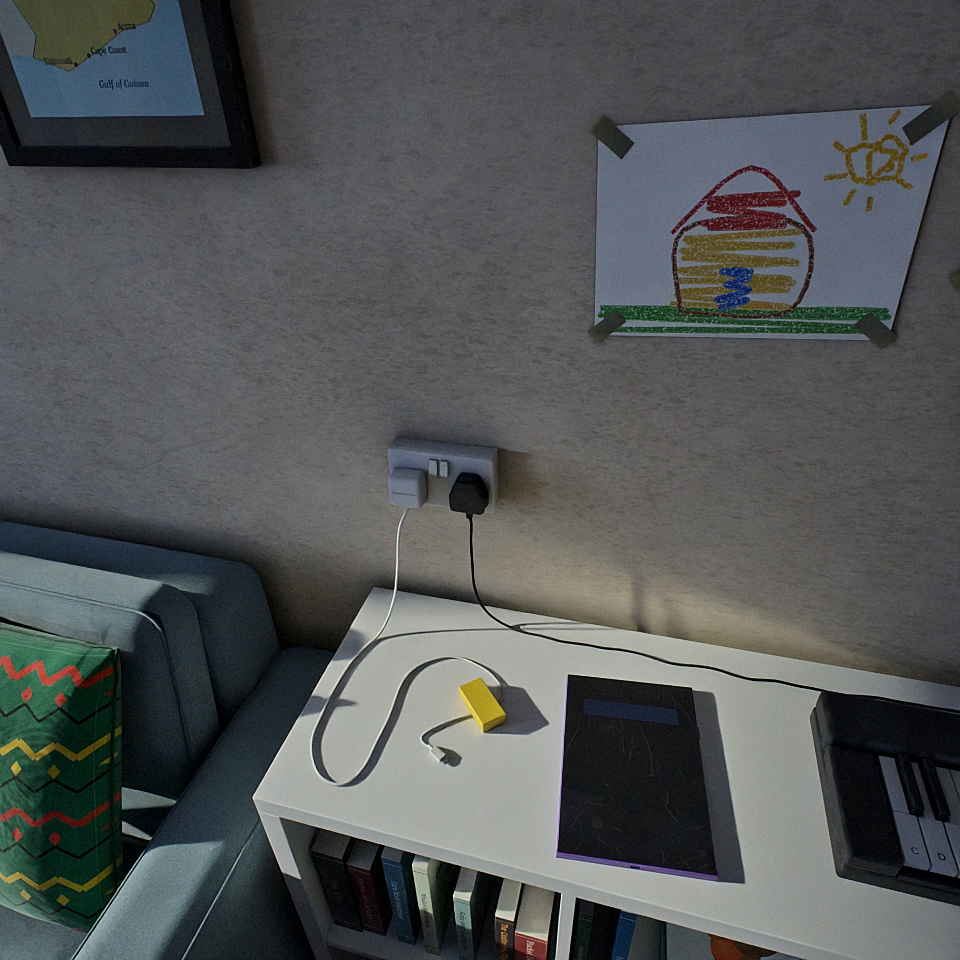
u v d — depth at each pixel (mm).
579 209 684
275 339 873
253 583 1067
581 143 650
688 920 661
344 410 907
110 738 873
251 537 1103
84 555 1098
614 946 777
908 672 897
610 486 860
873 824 669
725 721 834
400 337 822
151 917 801
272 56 682
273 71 689
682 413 778
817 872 682
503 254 731
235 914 846
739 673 896
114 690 859
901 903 655
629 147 638
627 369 766
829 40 558
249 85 704
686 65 593
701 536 865
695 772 768
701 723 833
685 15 574
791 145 603
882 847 650
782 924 643
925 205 603
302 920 944
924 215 608
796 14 554
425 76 654
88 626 928
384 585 1081
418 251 755
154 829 1062
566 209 687
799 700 857
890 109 570
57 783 851
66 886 882
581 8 591
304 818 764
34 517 1235
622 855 693
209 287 856
